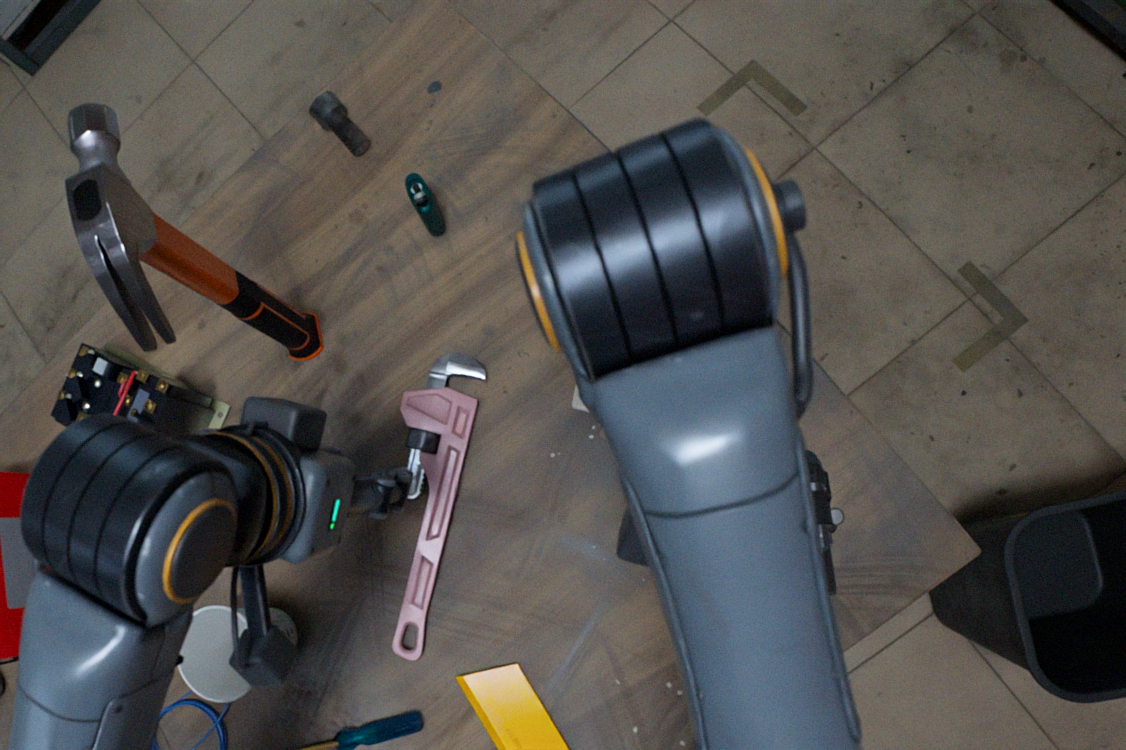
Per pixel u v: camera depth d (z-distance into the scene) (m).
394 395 0.661
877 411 1.235
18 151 1.945
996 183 1.171
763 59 1.313
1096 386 1.111
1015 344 1.157
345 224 0.683
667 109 1.375
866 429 0.529
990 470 1.166
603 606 0.594
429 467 0.625
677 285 0.188
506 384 0.628
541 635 0.610
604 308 0.197
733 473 0.193
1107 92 1.108
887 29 1.236
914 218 1.218
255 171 0.718
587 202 0.194
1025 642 0.849
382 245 0.670
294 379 0.695
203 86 1.745
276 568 0.694
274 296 0.598
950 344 1.194
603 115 1.418
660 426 0.200
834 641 0.201
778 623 0.199
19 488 0.721
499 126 0.636
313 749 0.659
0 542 0.689
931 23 1.209
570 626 0.602
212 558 0.271
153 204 1.778
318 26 1.644
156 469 0.252
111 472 0.252
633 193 0.189
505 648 0.620
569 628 0.602
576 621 0.601
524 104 0.629
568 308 0.200
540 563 0.613
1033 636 1.054
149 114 1.797
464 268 0.643
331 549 0.378
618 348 0.205
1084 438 1.115
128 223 0.395
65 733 0.272
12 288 1.925
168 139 1.773
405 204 0.664
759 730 0.206
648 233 0.187
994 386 1.168
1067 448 1.124
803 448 0.196
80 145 0.393
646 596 0.582
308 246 0.695
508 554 0.622
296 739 0.682
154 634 0.275
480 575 0.630
